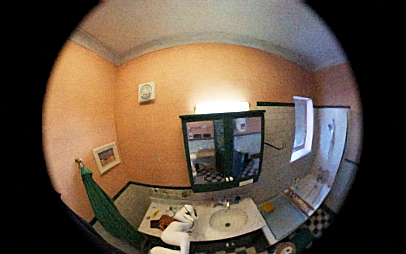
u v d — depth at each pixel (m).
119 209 0.529
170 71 0.812
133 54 0.736
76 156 0.262
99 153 0.545
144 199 0.948
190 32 0.677
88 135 0.440
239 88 0.847
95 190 0.301
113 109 0.813
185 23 0.538
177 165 0.907
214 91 0.845
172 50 0.784
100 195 0.324
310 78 0.840
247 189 0.960
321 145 0.827
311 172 0.976
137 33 0.487
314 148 0.970
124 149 0.876
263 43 0.729
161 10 0.321
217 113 0.688
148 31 0.521
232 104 0.774
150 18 0.370
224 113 0.689
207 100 0.852
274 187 0.987
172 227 0.297
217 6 0.342
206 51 0.798
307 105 1.006
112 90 0.764
